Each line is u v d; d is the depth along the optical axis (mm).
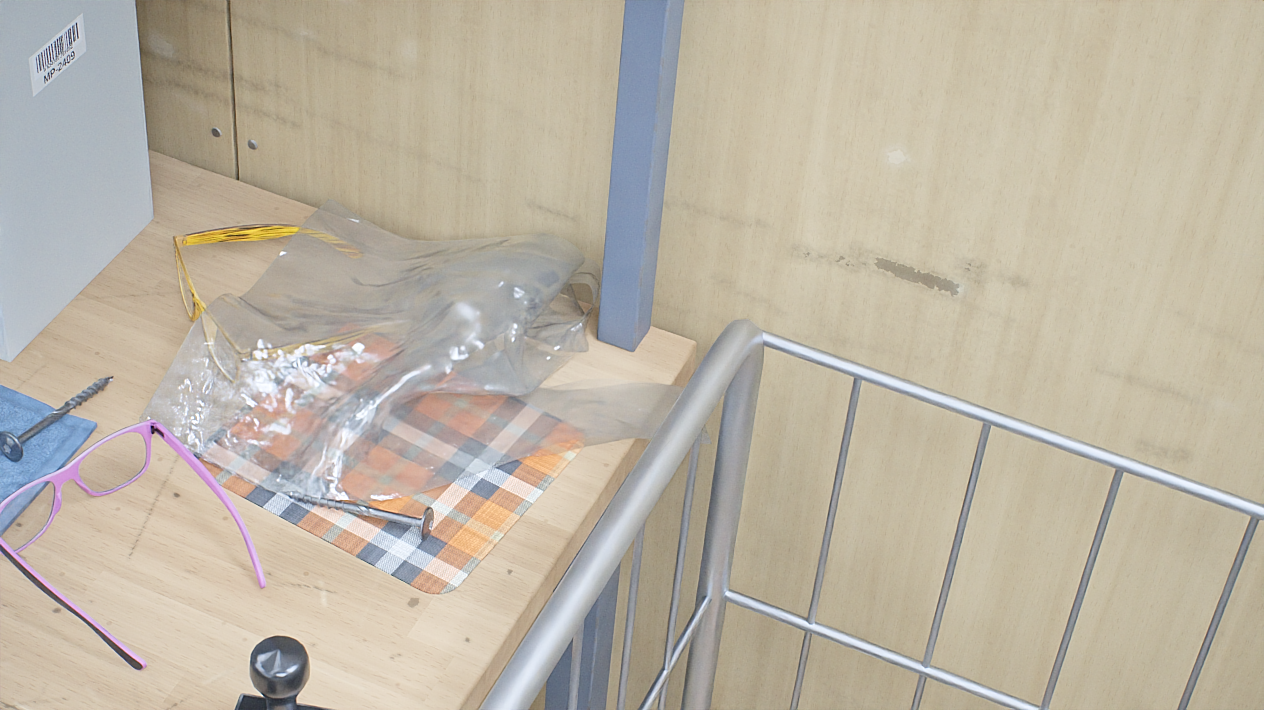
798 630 1729
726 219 1505
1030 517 1554
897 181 1425
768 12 1387
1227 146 1307
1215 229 1346
